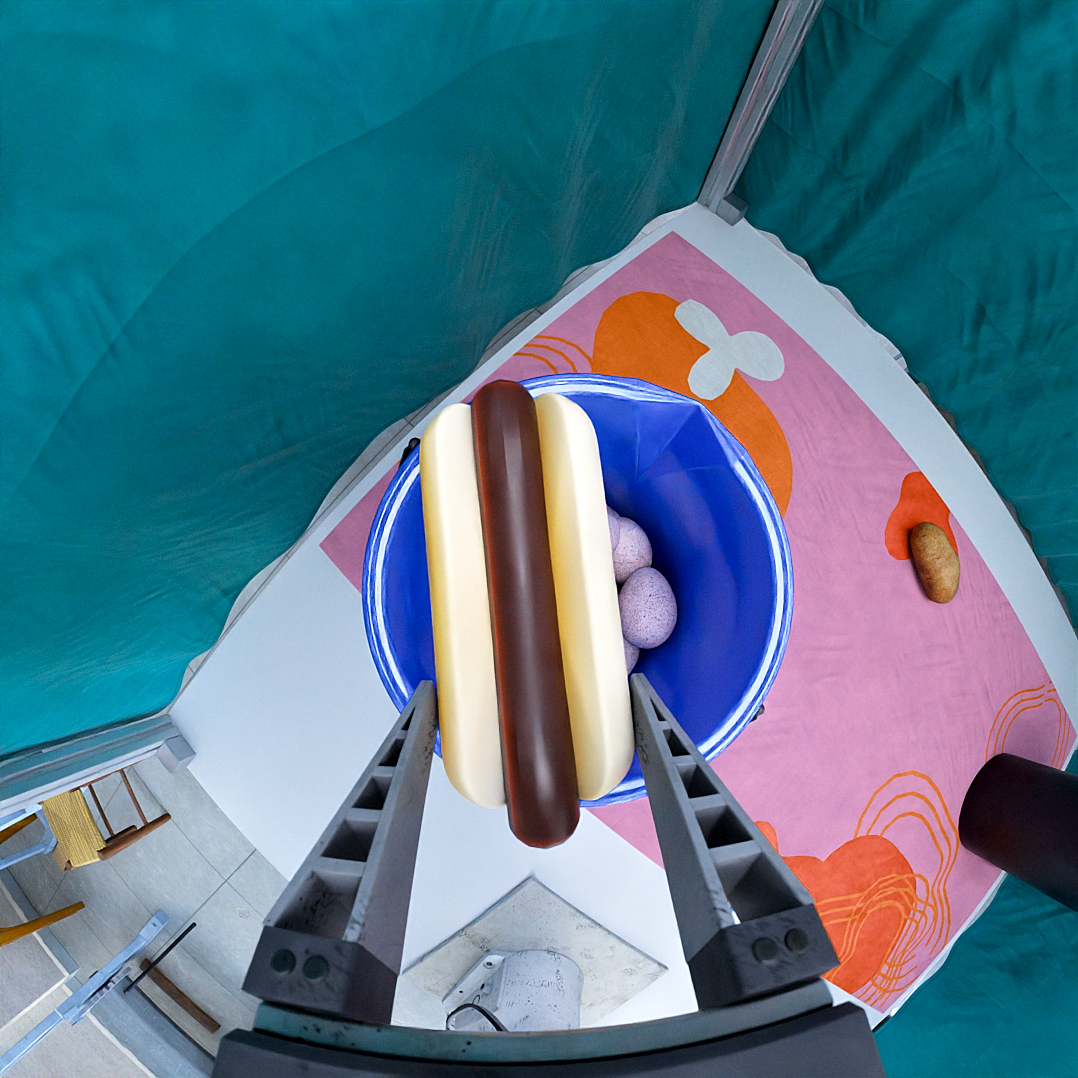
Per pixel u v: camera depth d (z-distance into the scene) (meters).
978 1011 0.311
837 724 0.485
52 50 0.051
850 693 0.490
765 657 0.234
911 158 0.310
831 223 0.478
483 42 0.177
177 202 0.142
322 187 0.197
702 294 0.549
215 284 0.200
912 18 0.186
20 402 0.129
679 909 0.073
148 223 0.138
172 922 1.035
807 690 0.490
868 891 0.453
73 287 0.124
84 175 0.096
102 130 0.088
